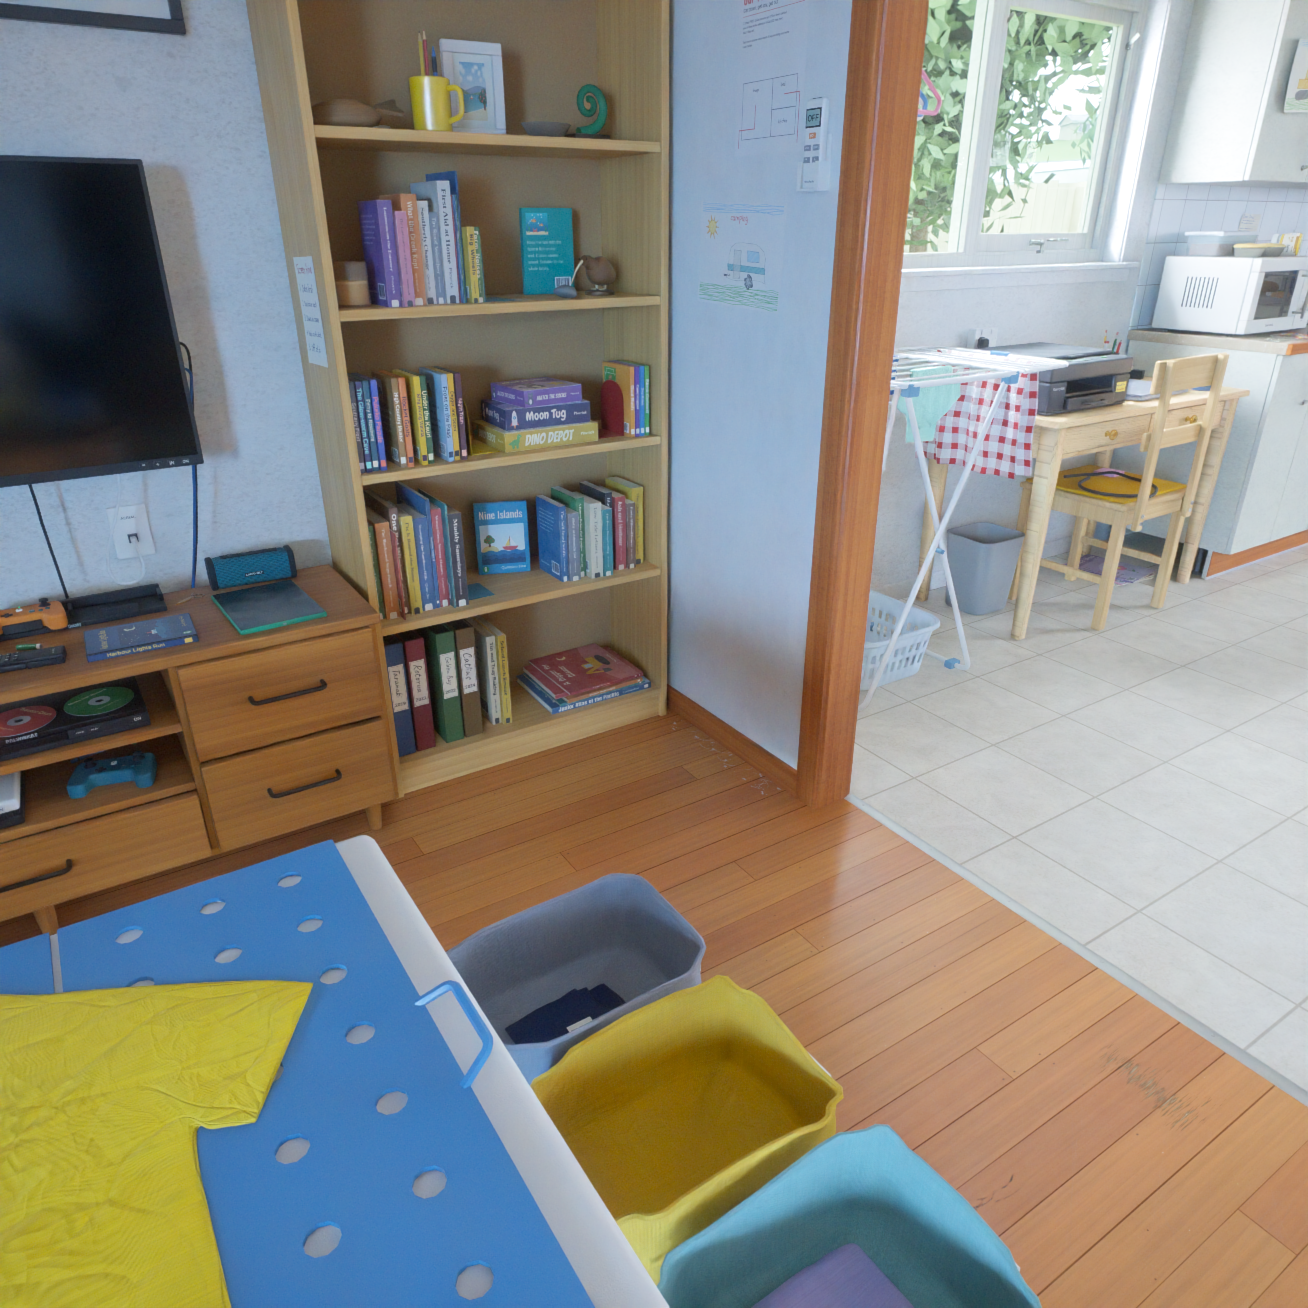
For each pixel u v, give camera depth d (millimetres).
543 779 2382
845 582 2030
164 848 1865
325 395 1993
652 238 2190
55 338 1743
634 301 2183
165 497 2061
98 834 1786
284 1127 610
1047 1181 1376
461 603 2249
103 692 1842
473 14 2034
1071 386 3045
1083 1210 1335
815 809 2256
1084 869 2042
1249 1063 1565
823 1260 803
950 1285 791
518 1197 564
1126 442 3118
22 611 1846
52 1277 519
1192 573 3771
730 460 2232
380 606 2164
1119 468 3899
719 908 1929
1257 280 3338
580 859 2080
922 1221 803
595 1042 911
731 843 2132
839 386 1858
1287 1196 1354
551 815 2236
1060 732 2595
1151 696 2791
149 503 2047
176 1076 642
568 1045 919
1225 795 2306
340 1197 566
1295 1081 1535
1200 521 3554
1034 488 2975
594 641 2808
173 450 1915
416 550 2159
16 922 1897
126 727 1783
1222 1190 1362
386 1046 669
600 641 2820
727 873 2034
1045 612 3400
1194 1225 1315
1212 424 3115
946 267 3181
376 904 818
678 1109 969
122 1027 682
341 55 1928
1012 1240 1296
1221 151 3312
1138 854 2090
